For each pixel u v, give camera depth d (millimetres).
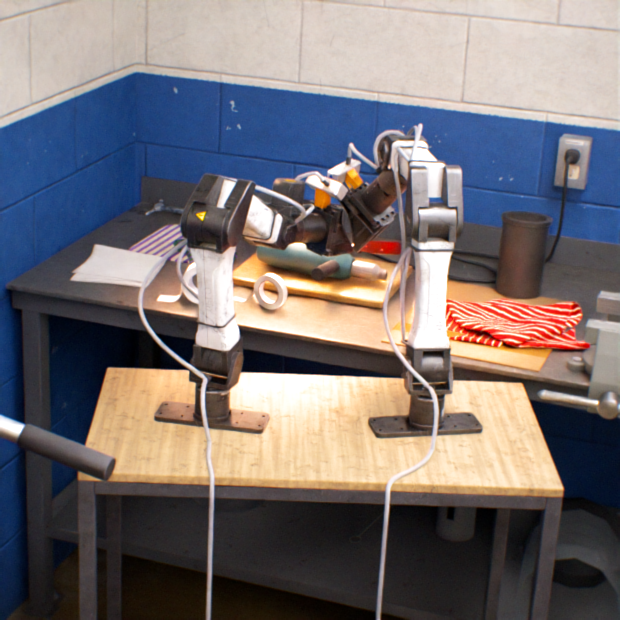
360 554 3238
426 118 3353
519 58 3234
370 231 2753
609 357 2473
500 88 3271
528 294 3101
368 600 3070
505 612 3042
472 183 3369
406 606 3046
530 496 2348
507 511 2818
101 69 3370
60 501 3401
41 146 3147
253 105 3485
